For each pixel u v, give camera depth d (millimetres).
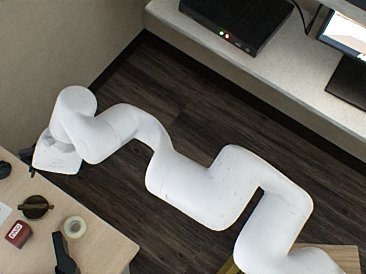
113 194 2082
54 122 928
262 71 1506
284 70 1513
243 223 2062
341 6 1118
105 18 1959
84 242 1251
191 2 1545
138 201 2076
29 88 1763
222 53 1529
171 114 2271
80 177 2106
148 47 2429
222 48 1535
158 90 2323
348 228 2082
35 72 1736
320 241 2049
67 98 889
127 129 910
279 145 2235
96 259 1234
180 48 2302
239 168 775
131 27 2226
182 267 1966
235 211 772
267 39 1505
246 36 1499
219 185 770
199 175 790
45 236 1251
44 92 1875
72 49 1871
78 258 1232
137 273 1944
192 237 2022
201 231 2036
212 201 764
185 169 800
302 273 783
